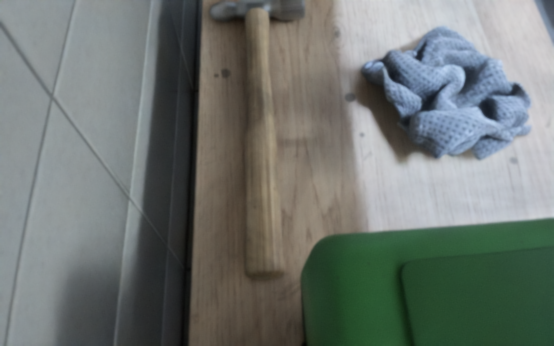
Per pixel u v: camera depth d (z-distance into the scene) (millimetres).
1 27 210
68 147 279
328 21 503
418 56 465
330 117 447
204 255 388
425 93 428
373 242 207
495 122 382
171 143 575
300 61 479
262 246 364
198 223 401
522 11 506
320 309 199
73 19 293
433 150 384
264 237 368
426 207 403
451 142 372
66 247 271
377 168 421
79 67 300
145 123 458
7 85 213
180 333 585
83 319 290
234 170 423
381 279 198
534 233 206
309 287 217
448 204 403
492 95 439
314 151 431
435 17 503
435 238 207
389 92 411
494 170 417
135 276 405
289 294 372
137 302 407
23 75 228
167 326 516
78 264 287
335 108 452
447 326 186
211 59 483
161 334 487
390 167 421
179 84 646
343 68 474
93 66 325
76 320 279
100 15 342
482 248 203
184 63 692
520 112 406
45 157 250
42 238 242
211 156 431
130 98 411
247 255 368
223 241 393
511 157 423
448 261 199
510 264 197
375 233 211
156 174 493
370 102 454
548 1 846
